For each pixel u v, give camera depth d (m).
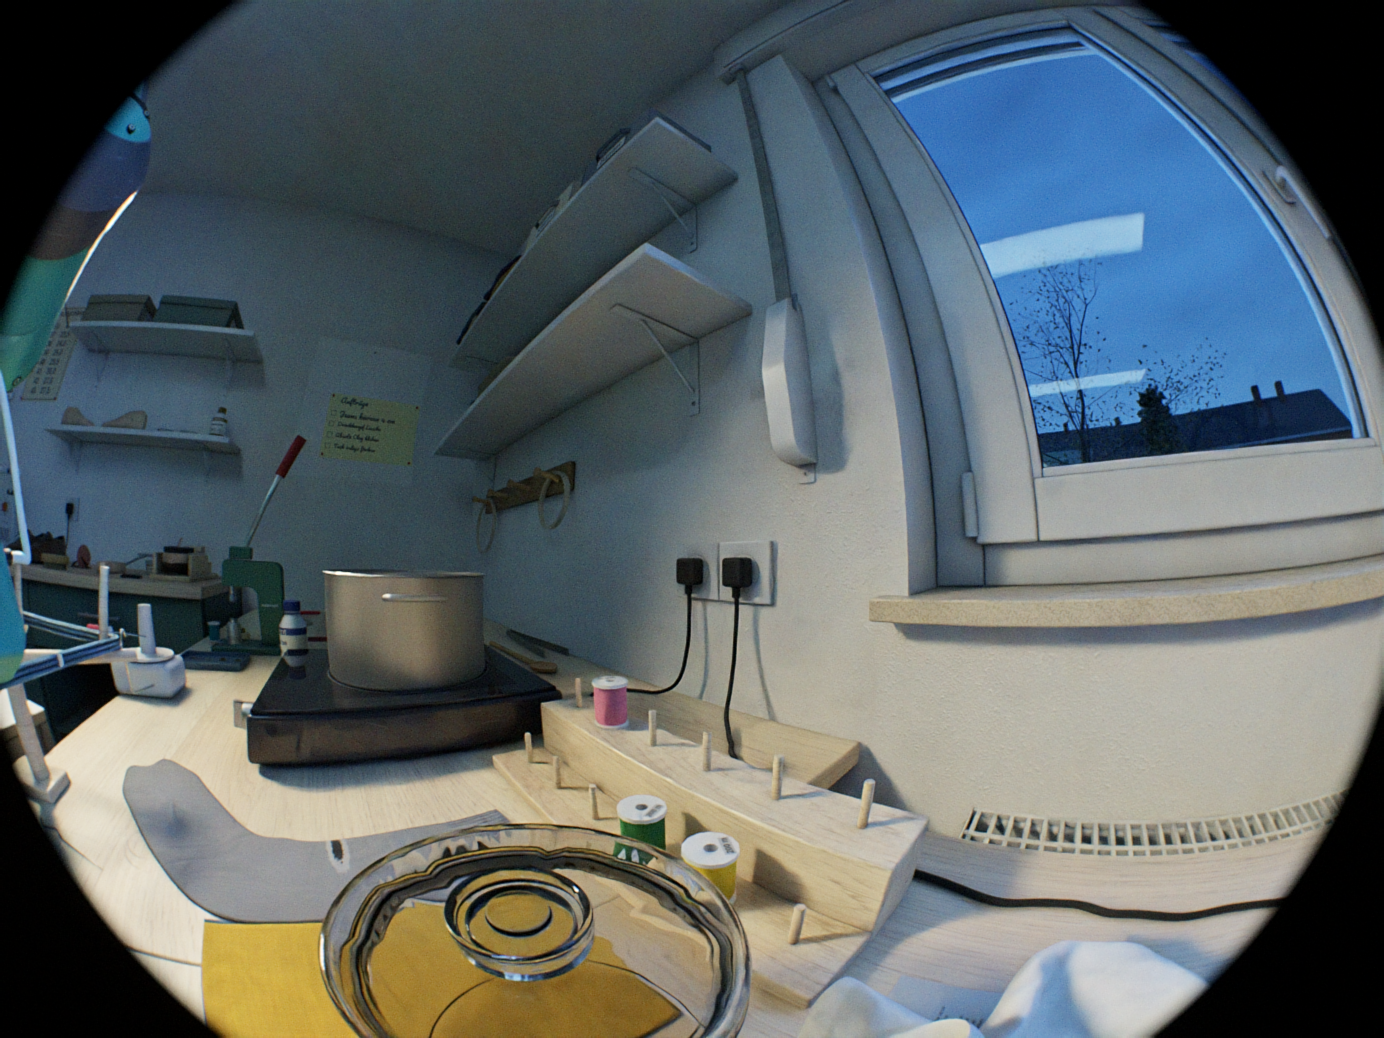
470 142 0.911
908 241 0.483
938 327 0.464
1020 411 0.379
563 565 0.899
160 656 0.231
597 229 0.725
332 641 0.340
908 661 0.372
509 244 1.545
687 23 0.526
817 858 0.152
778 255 0.495
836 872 0.143
